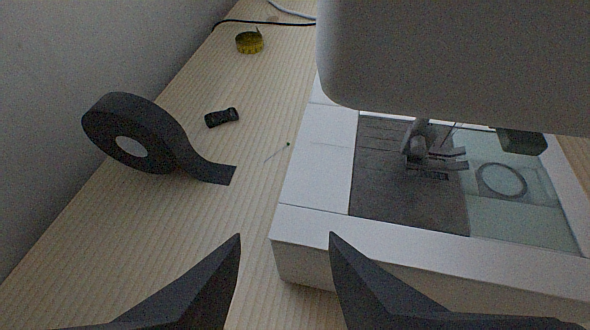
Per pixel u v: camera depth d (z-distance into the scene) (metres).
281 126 0.312
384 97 0.060
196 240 0.228
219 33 0.454
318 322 0.189
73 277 0.211
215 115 0.313
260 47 0.413
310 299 0.198
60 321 0.193
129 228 0.236
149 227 0.237
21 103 0.236
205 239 0.229
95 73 0.300
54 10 0.250
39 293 0.205
